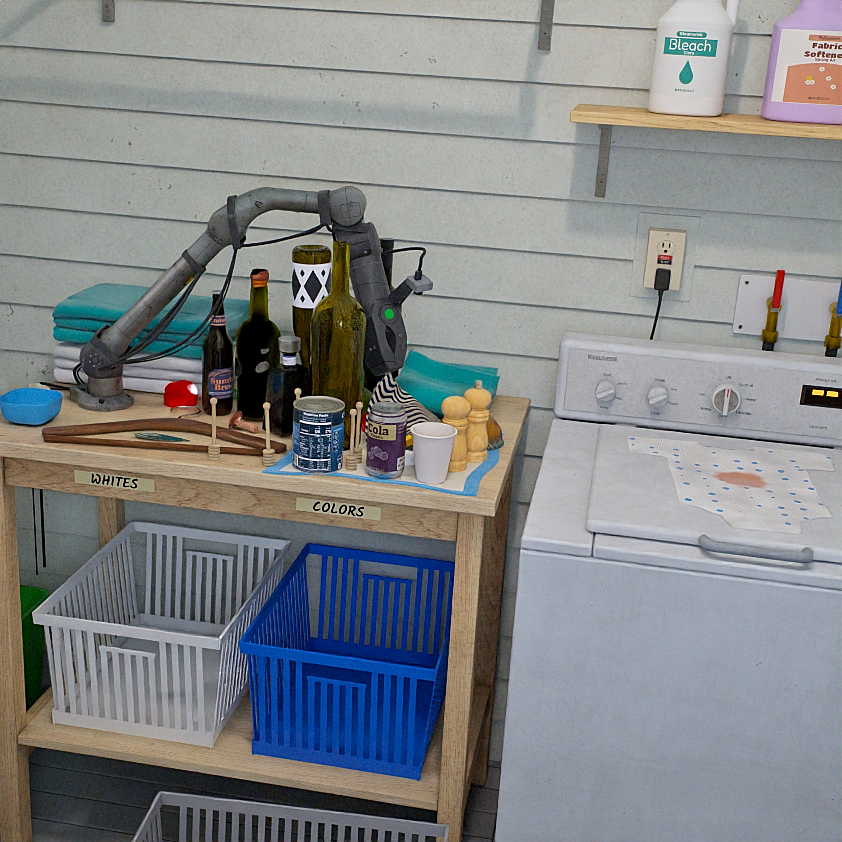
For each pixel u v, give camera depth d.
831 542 1.769
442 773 2.160
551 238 2.409
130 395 2.323
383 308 2.160
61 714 2.349
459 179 2.406
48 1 2.456
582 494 1.957
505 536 2.509
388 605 2.730
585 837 1.917
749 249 2.346
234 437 2.136
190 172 2.510
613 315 2.438
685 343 2.312
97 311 2.350
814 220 2.312
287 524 2.719
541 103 2.336
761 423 2.263
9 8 2.474
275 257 2.529
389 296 2.177
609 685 1.828
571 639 1.816
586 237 2.396
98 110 2.507
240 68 2.425
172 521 2.769
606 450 2.102
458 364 2.459
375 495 1.985
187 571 2.696
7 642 2.247
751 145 2.286
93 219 2.581
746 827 1.858
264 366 2.216
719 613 1.759
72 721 2.350
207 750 2.300
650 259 2.348
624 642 1.802
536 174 2.377
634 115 2.078
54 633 2.275
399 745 2.224
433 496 1.966
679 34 2.078
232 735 2.351
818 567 1.736
